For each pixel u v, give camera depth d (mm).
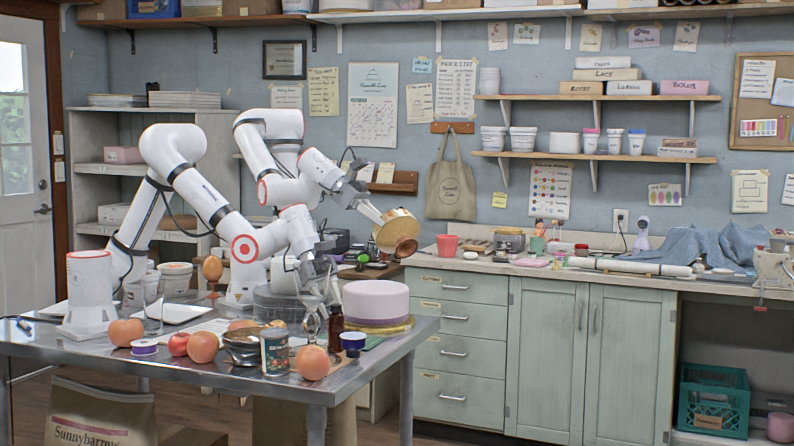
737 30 3666
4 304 4429
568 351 3450
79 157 4728
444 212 4258
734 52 3681
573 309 3420
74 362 2098
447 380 3680
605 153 3767
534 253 3680
